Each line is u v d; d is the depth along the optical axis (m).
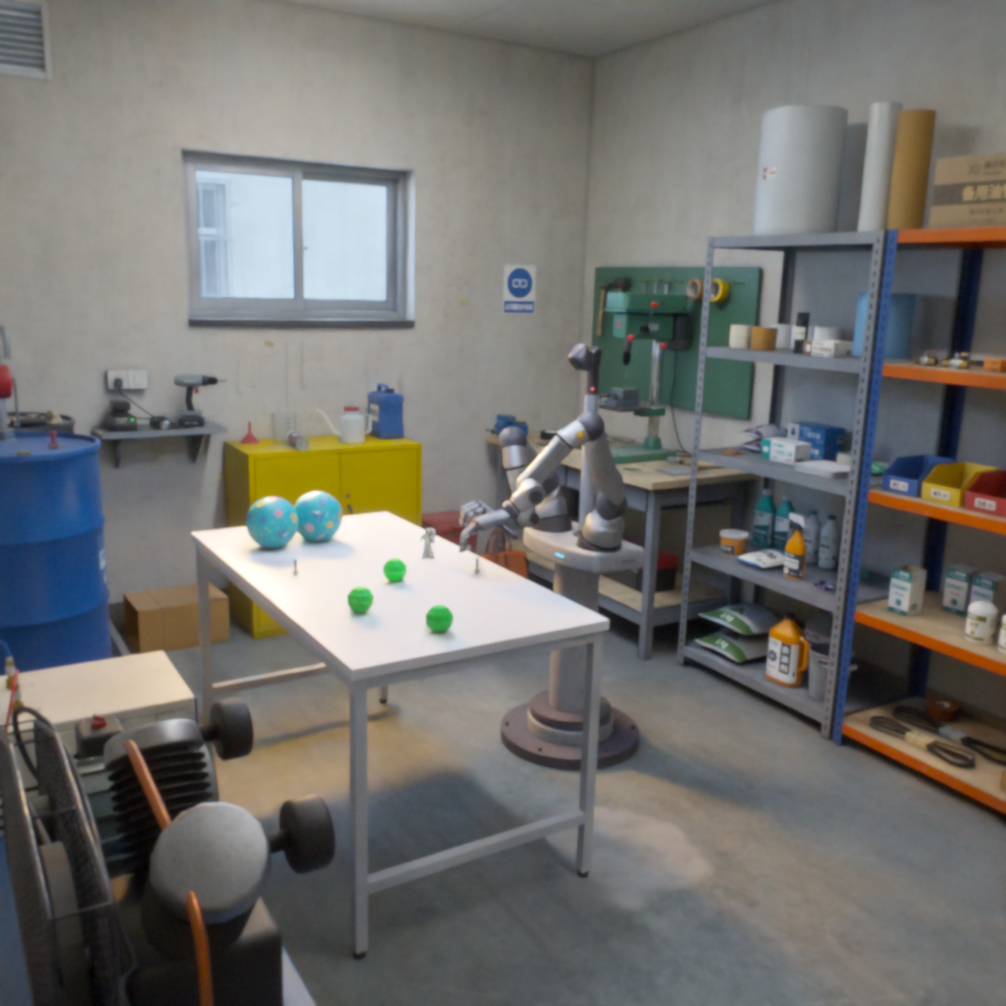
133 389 4.615
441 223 5.258
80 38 4.212
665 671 4.501
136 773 1.470
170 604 4.541
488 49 5.195
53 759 1.595
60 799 1.549
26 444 3.569
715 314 4.839
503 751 3.682
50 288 4.347
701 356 4.273
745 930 2.689
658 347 4.895
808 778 3.544
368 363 5.203
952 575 3.657
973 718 3.850
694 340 4.985
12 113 4.139
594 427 3.109
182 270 4.621
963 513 3.262
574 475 4.971
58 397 4.454
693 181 4.934
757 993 2.449
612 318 5.548
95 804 1.728
